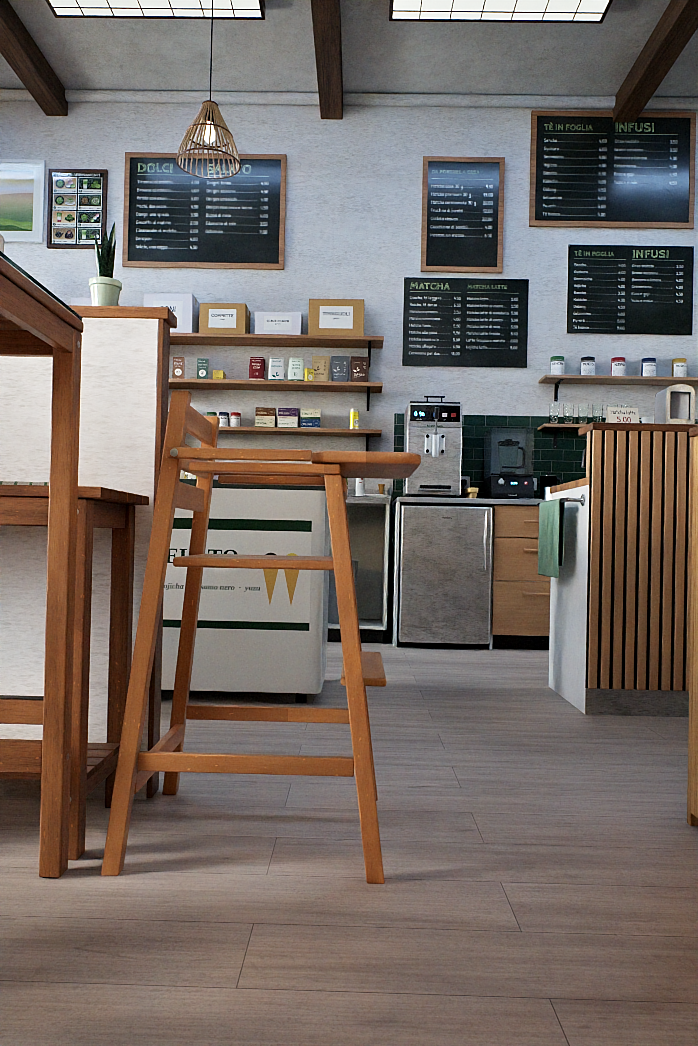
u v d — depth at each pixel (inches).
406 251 211.10
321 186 211.71
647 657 117.52
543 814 73.91
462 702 124.51
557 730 107.26
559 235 210.43
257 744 96.56
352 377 205.08
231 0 170.75
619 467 117.40
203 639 118.97
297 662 118.68
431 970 46.64
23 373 76.19
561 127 210.10
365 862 58.30
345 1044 39.64
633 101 199.85
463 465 210.17
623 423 117.45
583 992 44.71
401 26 182.39
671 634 117.50
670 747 99.55
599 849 65.73
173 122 212.63
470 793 79.60
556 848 65.74
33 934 49.78
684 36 173.93
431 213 210.45
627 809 75.83
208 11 174.50
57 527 57.97
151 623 60.03
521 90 207.11
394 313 210.97
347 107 211.84
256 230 211.23
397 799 77.25
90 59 197.78
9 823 68.61
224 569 119.01
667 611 117.02
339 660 164.66
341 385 201.75
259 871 59.91
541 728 108.22
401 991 44.40
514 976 46.20
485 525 182.37
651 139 209.64
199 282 212.00
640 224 209.13
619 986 45.40
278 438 211.13
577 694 121.90
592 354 209.90
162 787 79.32
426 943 49.76
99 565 75.85
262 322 202.51
